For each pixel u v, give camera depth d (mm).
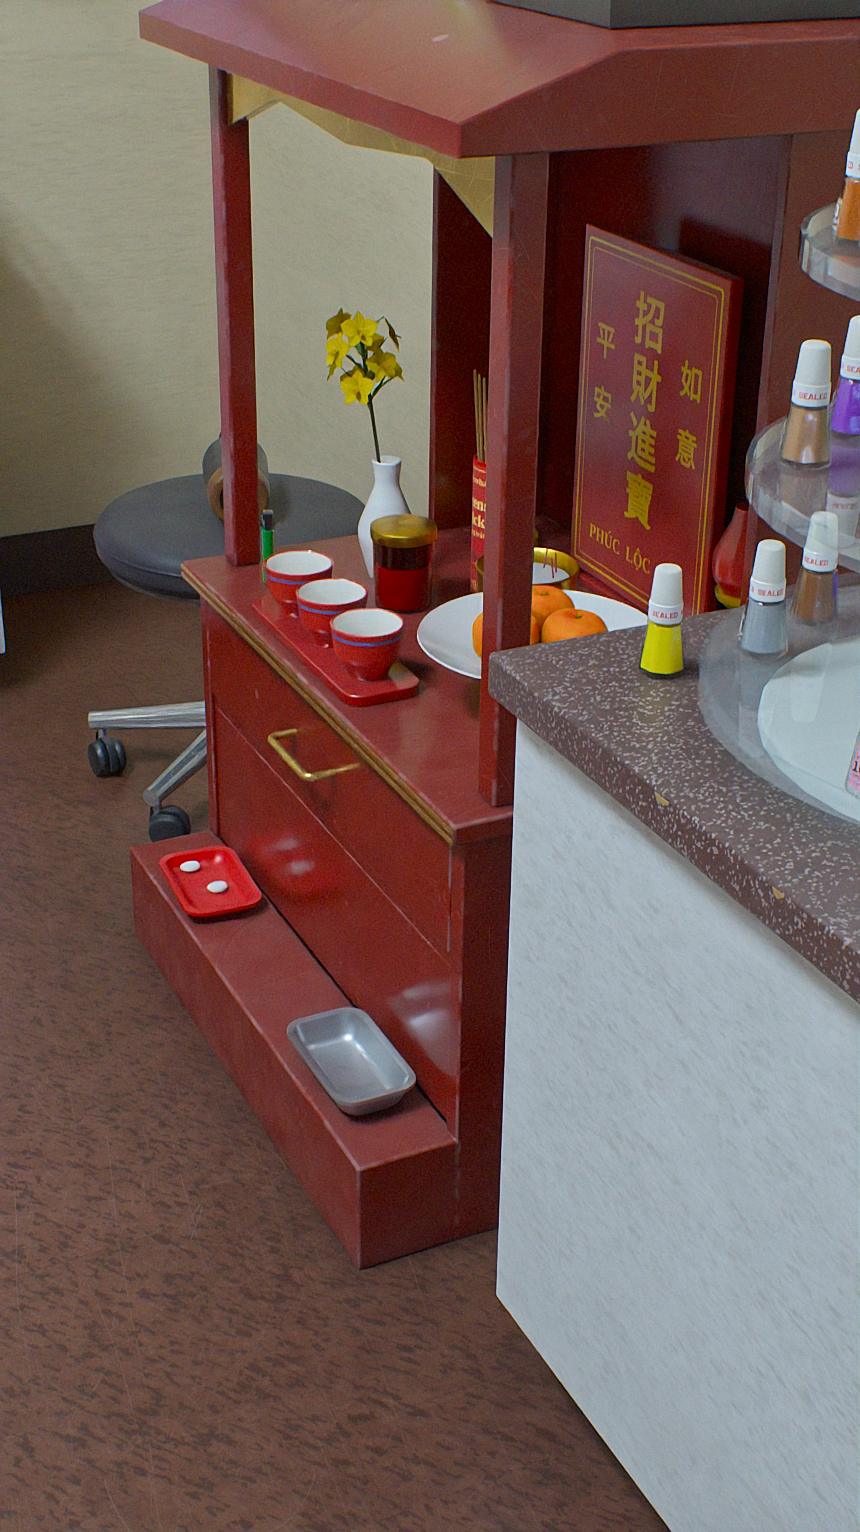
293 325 3023
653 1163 1388
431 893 1797
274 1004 2051
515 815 1483
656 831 1245
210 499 2474
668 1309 1409
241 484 2171
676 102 1478
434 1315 1819
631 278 1983
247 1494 1629
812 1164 1200
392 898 1899
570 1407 1720
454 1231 1904
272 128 2952
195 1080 2133
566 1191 1527
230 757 2271
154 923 2301
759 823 1196
